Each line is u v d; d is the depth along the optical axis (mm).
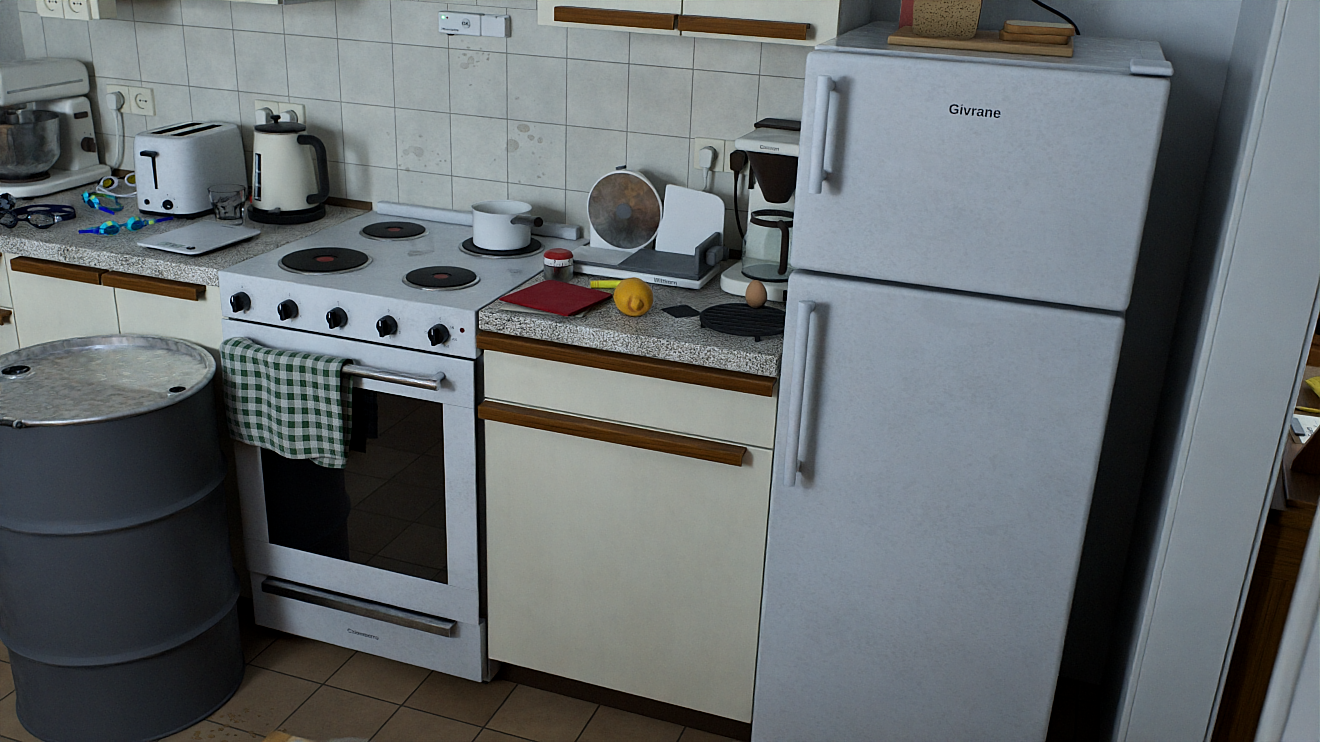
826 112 1894
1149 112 1791
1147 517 2399
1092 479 2010
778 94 2592
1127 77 1790
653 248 2796
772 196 2426
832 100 1940
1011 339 1974
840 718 2333
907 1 2256
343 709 2621
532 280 2527
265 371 2457
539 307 2315
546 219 2878
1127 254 1869
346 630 2729
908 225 1967
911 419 2078
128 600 2372
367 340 2435
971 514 2100
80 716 2440
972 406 2034
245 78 3024
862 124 1937
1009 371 1993
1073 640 2800
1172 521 1985
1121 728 2141
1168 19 2304
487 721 2603
